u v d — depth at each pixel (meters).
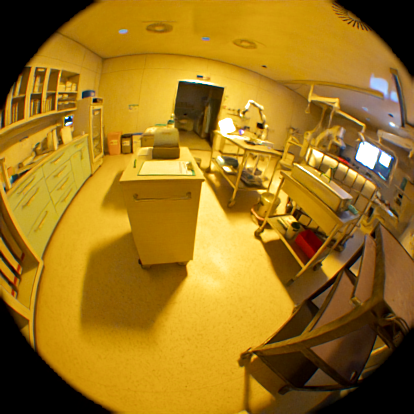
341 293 0.504
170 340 0.708
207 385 0.422
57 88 0.672
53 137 0.913
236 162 2.845
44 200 0.859
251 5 0.510
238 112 4.050
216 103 5.214
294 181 1.210
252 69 3.195
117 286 0.951
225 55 2.503
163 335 0.729
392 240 0.334
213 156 4.237
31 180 0.607
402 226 2.000
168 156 0.987
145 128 3.630
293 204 1.928
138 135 3.373
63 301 0.571
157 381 0.379
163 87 3.093
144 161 0.888
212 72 3.180
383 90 0.690
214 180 2.904
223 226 1.865
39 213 0.756
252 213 2.183
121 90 2.696
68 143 1.272
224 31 1.336
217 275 1.282
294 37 0.977
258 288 1.205
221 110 3.987
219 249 1.551
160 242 0.994
